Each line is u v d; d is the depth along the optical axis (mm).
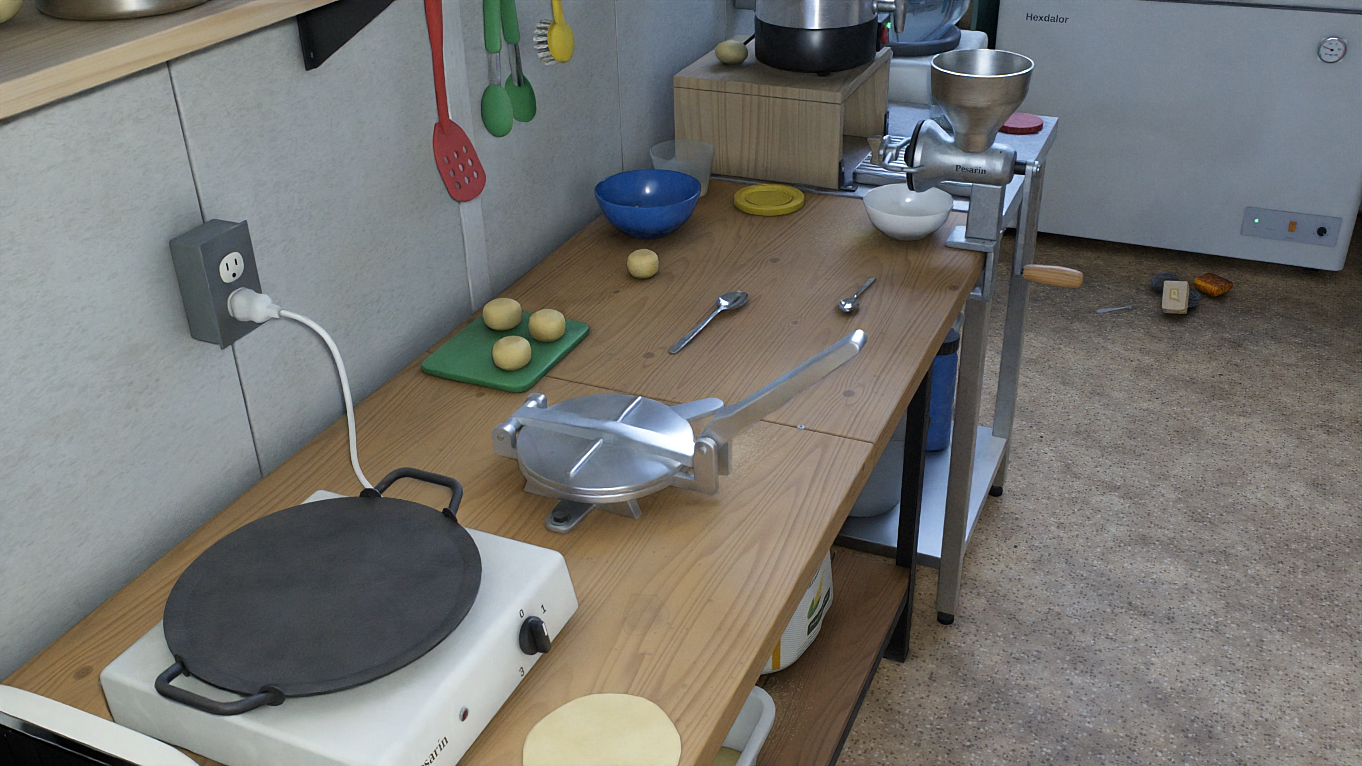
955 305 1765
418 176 1608
